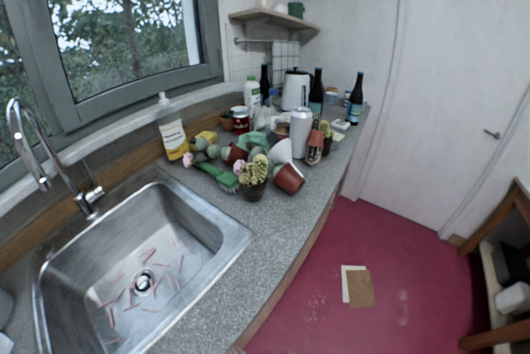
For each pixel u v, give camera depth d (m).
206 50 0.623
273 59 0.898
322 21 0.966
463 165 0.842
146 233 0.522
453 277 0.834
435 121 0.880
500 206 0.619
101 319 0.303
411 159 1.125
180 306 0.242
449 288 0.783
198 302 0.252
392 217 1.404
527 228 0.489
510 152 0.511
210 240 0.459
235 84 0.728
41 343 0.117
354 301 0.911
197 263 0.476
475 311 0.566
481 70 0.505
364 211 1.493
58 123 0.313
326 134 0.518
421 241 1.159
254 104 0.818
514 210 0.563
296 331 0.818
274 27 0.894
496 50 0.380
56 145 0.325
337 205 1.575
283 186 0.426
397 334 0.680
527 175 0.444
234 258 0.317
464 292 0.709
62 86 0.278
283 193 0.454
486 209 0.751
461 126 0.757
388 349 0.626
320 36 1.040
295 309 0.924
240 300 0.258
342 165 0.541
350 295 0.947
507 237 0.637
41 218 0.295
